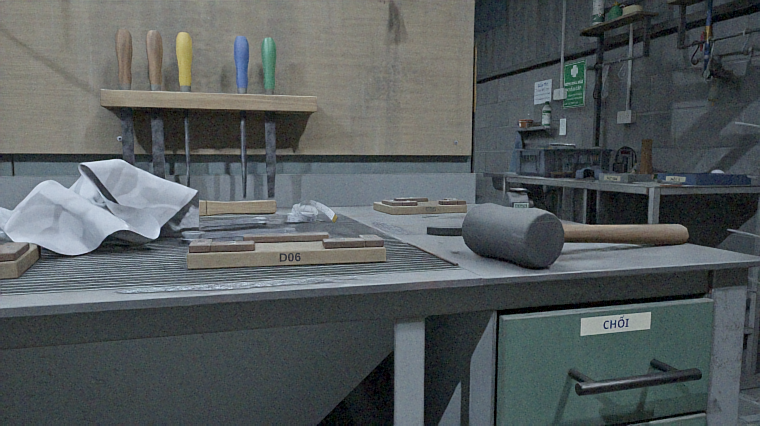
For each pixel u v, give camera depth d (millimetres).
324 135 1219
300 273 547
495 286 561
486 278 529
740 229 2713
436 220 986
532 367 568
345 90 1222
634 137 3368
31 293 462
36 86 1056
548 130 4104
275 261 575
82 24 1067
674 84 3071
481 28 5404
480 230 600
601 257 633
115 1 1078
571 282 586
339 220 990
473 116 1330
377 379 975
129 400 549
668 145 3121
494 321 566
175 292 465
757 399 2269
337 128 1225
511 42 4894
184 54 1066
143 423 574
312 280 505
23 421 531
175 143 1135
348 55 1216
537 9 4499
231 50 1147
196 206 753
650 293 616
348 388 623
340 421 709
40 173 1087
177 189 721
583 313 579
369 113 1242
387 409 923
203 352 536
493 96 5012
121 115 1057
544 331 568
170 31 1111
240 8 1144
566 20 4157
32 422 534
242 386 578
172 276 535
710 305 625
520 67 4568
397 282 505
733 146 2738
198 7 1121
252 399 594
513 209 586
